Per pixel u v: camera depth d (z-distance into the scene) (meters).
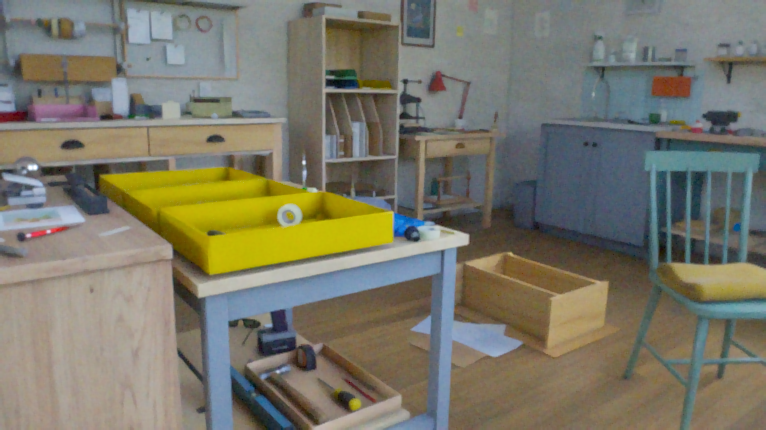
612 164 3.876
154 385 1.022
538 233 4.462
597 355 2.395
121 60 3.235
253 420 1.453
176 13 3.347
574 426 1.876
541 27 4.839
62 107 2.831
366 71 4.140
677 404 2.017
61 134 2.553
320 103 3.573
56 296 0.899
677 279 1.857
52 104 2.913
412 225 1.440
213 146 2.989
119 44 3.167
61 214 1.190
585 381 2.175
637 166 3.733
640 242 3.765
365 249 1.276
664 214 3.861
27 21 2.837
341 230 1.200
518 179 5.224
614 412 1.962
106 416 0.979
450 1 4.608
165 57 3.355
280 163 3.261
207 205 1.323
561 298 2.429
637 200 3.759
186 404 1.517
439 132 4.259
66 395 0.933
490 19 4.909
